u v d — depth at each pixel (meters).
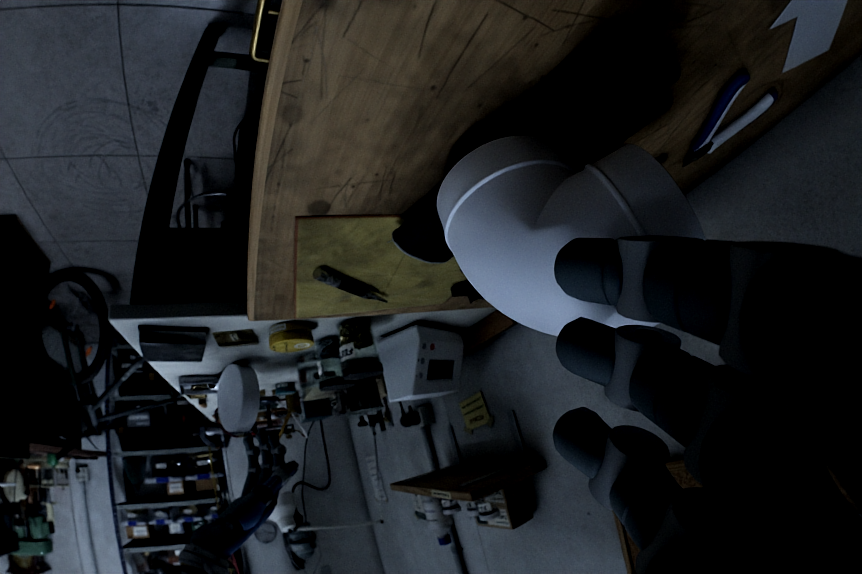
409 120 0.200
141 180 1.128
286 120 0.175
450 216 0.211
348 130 0.195
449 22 0.144
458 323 0.728
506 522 0.581
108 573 1.502
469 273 0.208
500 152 0.194
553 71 0.183
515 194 0.179
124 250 1.448
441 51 0.159
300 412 1.247
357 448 1.632
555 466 0.583
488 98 0.196
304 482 1.445
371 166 0.229
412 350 0.619
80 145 0.865
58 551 1.363
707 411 0.071
